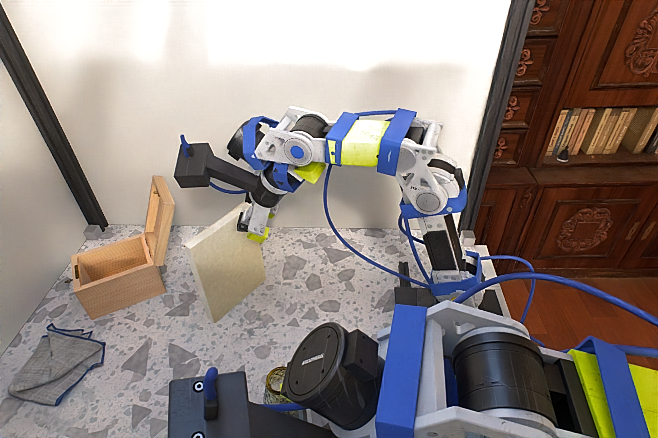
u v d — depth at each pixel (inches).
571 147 61.88
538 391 9.65
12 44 30.77
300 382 10.82
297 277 36.95
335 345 10.67
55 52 31.85
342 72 31.78
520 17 28.03
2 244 31.49
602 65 51.57
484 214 63.48
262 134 26.16
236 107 33.99
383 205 39.76
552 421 9.40
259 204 28.60
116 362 30.98
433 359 10.39
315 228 41.90
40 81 33.38
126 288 33.73
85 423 27.67
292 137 23.29
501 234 66.11
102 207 41.46
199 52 31.31
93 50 31.60
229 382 10.44
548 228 65.06
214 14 29.57
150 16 29.87
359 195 39.13
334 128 23.47
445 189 23.32
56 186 36.99
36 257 34.82
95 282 32.38
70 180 38.11
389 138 21.63
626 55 50.79
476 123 33.98
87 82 33.23
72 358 30.50
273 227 42.13
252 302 34.93
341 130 23.34
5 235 31.74
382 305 34.45
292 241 40.51
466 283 26.12
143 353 31.49
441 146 35.45
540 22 48.40
